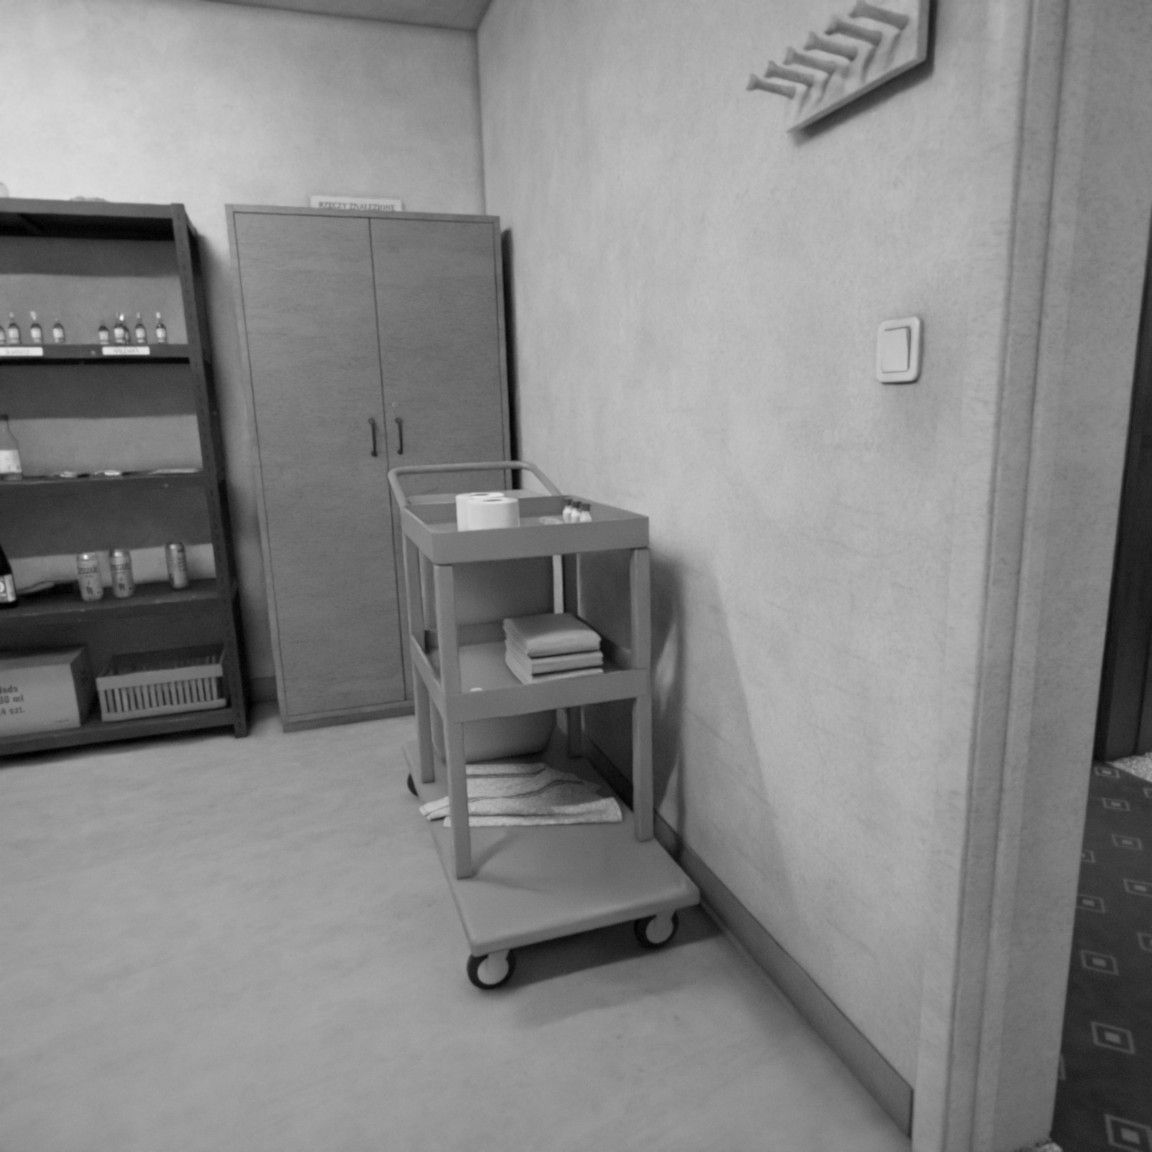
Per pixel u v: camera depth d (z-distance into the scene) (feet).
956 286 3.456
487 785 7.190
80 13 9.133
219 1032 5.144
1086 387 3.392
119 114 9.420
